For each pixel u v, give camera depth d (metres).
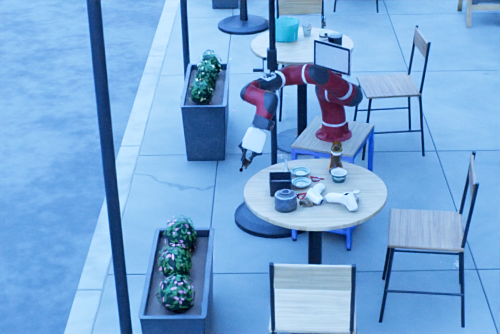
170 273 4.727
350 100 5.260
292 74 5.037
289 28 6.664
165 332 4.474
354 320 4.313
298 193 4.770
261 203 4.704
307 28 6.777
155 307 4.583
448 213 5.136
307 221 4.541
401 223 5.056
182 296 4.472
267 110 4.698
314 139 5.599
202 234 5.139
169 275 4.737
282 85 5.009
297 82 5.051
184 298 4.470
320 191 4.740
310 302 4.445
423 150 6.750
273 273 4.098
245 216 5.975
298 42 6.711
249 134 4.719
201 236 5.144
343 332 4.249
